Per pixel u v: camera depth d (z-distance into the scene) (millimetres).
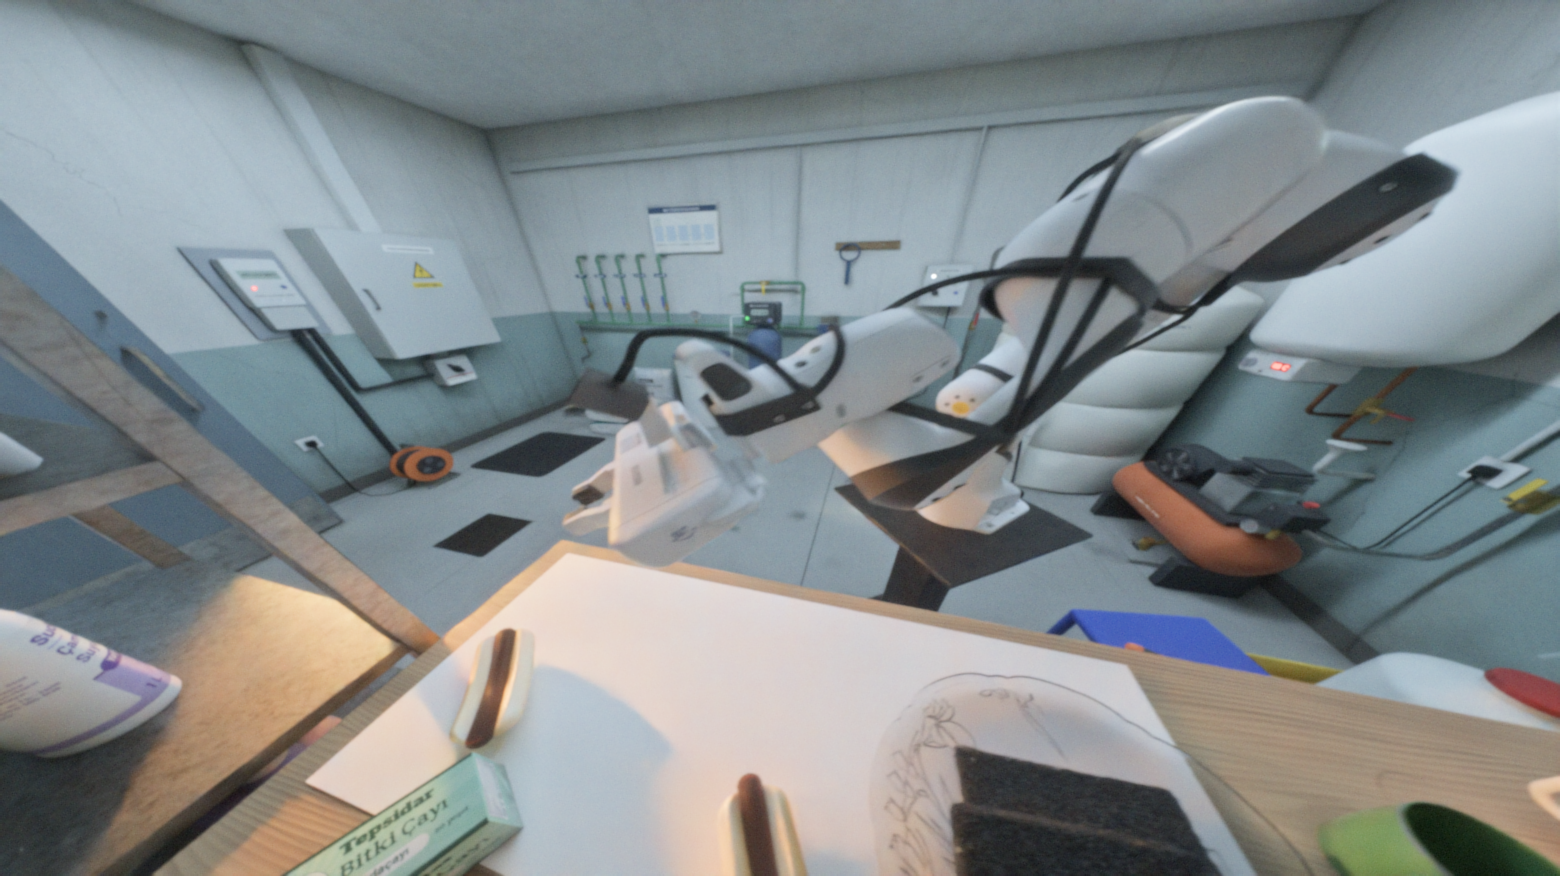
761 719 407
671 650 483
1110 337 250
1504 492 968
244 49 1578
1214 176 224
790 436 248
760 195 2362
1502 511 966
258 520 345
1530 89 1040
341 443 2101
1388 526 1163
